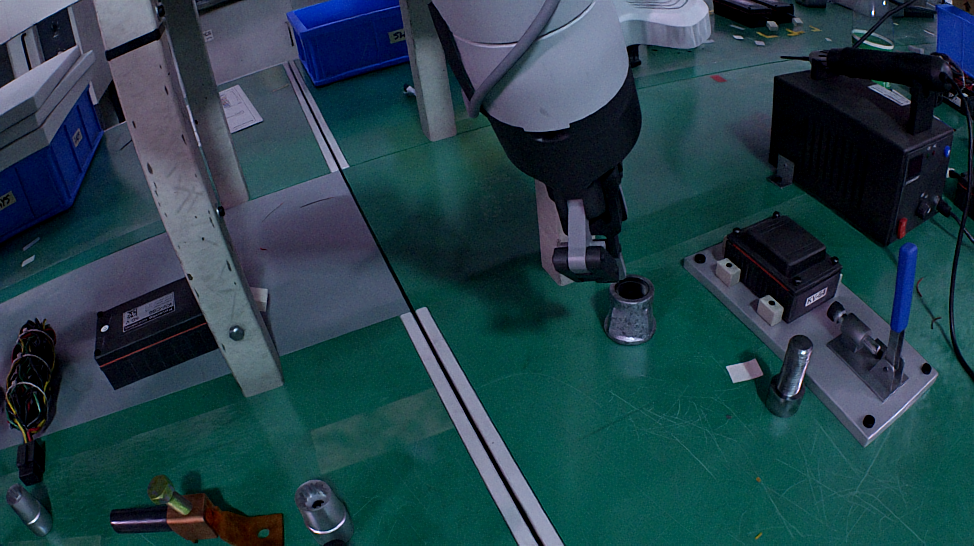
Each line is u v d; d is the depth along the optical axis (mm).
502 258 631
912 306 477
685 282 562
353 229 714
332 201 774
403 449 458
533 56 233
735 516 364
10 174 839
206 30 2573
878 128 511
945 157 517
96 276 726
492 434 458
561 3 215
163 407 519
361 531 403
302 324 591
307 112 1042
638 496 395
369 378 522
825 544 325
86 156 1082
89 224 857
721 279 536
